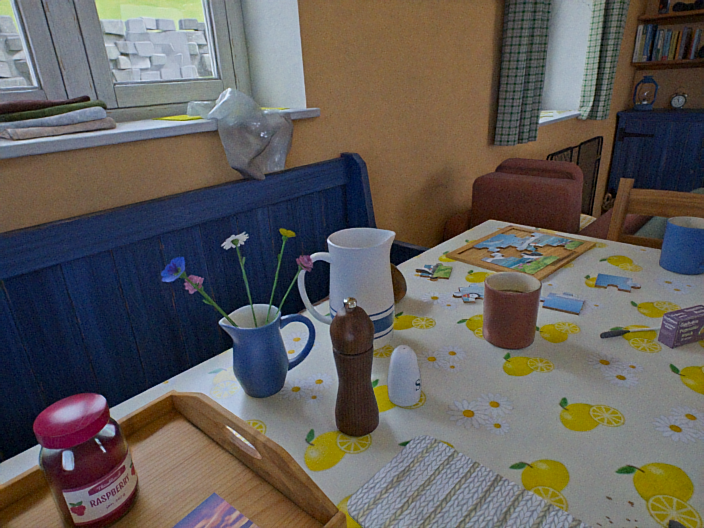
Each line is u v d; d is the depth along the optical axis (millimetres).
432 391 614
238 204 1179
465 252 1060
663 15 3088
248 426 482
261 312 635
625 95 3423
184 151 1085
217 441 537
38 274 904
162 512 453
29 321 912
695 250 873
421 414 574
